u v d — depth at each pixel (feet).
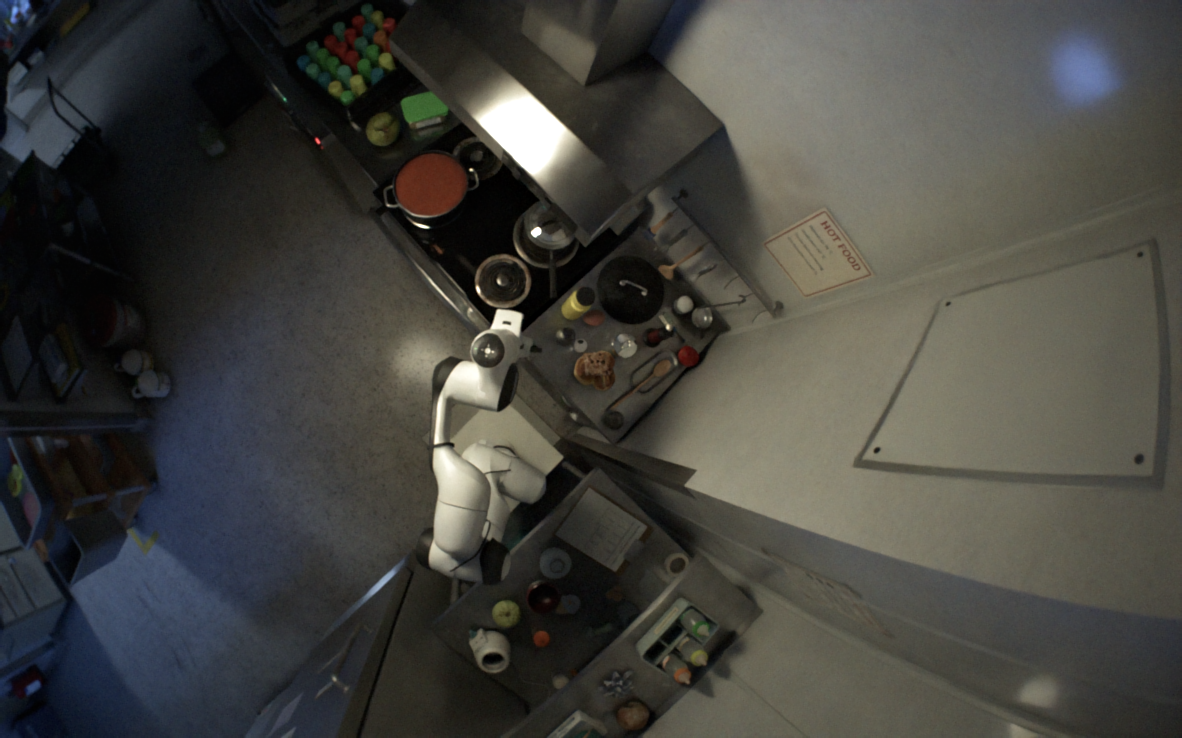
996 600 0.912
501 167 5.286
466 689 4.113
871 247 2.926
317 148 5.159
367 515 7.042
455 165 4.784
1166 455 0.493
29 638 2.888
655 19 2.656
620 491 5.141
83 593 4.830
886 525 1.510
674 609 3.613
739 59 2.622
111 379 5.392
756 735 2.556
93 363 5.028
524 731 3.230
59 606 4.074
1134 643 0.339
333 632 5.318
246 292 6.964
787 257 3.743
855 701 2.212
